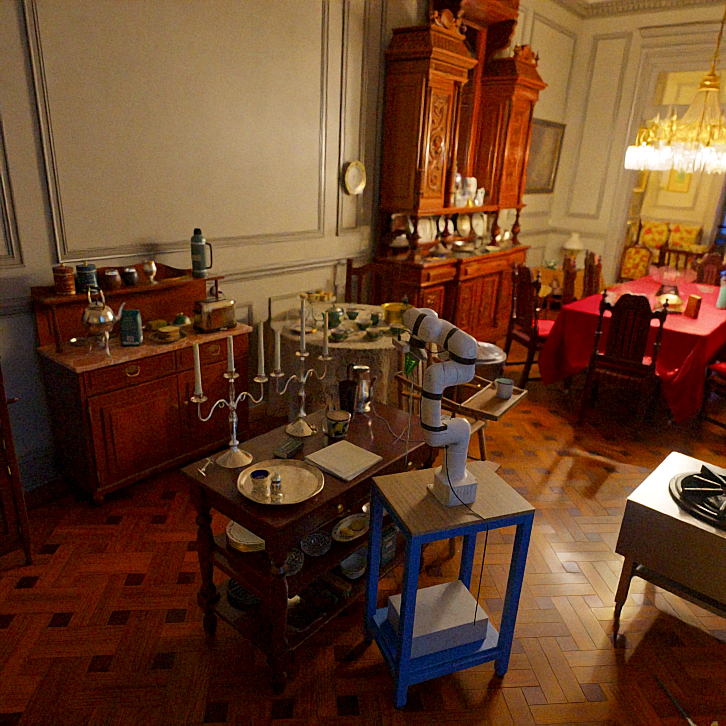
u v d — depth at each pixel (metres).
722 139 4.253
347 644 2.287
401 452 2.231
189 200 3.558
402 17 4.636
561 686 2.147
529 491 3.438
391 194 4.839
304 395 2.306
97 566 2.646
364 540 2.230
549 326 4.964
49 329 3.034
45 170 2.878
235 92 3.619
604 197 7.532
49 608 2.392
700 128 4.250
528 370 4.895
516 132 5.800
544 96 6.921
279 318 4.043
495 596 2.582
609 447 4.040
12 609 2.378
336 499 1.987
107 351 2.930
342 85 4.294
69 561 2.669
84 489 3.079
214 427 3.520
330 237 4.629
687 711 2.071
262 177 3.950
